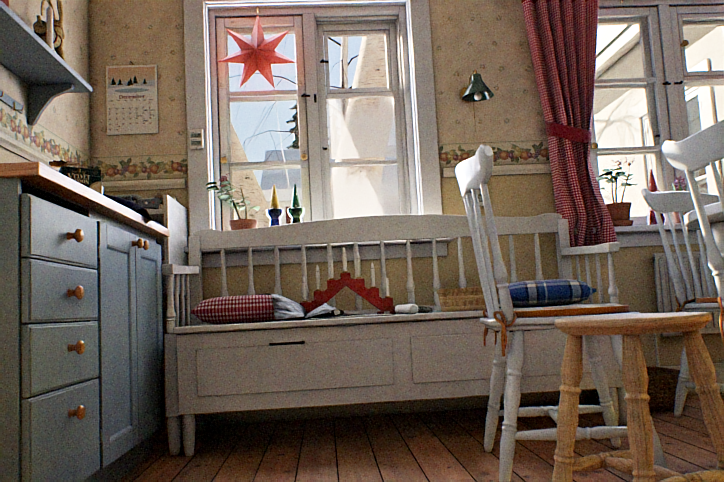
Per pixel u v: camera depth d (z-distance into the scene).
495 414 2.202
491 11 3.374
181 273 2.630
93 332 1.823
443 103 3.309
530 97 3.339
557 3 3.245
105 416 1.888
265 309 2.548
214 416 3.068
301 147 3.304
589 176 3.174
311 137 3.302
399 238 3.075
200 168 3.182
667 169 3.407
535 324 1.854
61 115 2.837
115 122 3.193
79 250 1.747
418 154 3.260
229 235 3.030
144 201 2.956
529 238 3.262
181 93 3.236
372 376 2.465
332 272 2.916
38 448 1.446
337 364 2.462
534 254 3.256
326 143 3.415
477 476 1.919
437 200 3.234
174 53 3.255
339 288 2.905
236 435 2.781
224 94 3.311
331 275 2.914
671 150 1.881
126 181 3.161
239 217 3.124
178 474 2.143
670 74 3.449
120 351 2.076
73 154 2.955
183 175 3.194
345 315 2.790
